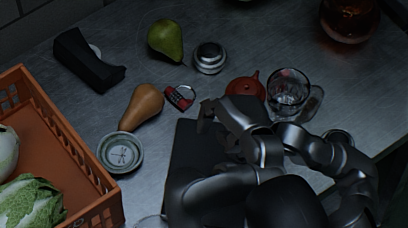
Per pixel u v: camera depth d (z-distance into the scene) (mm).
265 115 1511
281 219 1295
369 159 1638
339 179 1645
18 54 2063
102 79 1911
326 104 1852
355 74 1879
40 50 2039
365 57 1898
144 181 1824
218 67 1913
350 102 1845
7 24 1964
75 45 1959
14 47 2036
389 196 2254
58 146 1882
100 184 1753
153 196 1802
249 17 2001
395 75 1862
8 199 1677
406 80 1851
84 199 1807
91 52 1950
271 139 1448
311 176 1770
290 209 1297
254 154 1445
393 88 1846
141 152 1836
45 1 1975
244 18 2001
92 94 1955
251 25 1988
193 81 1934
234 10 2017
